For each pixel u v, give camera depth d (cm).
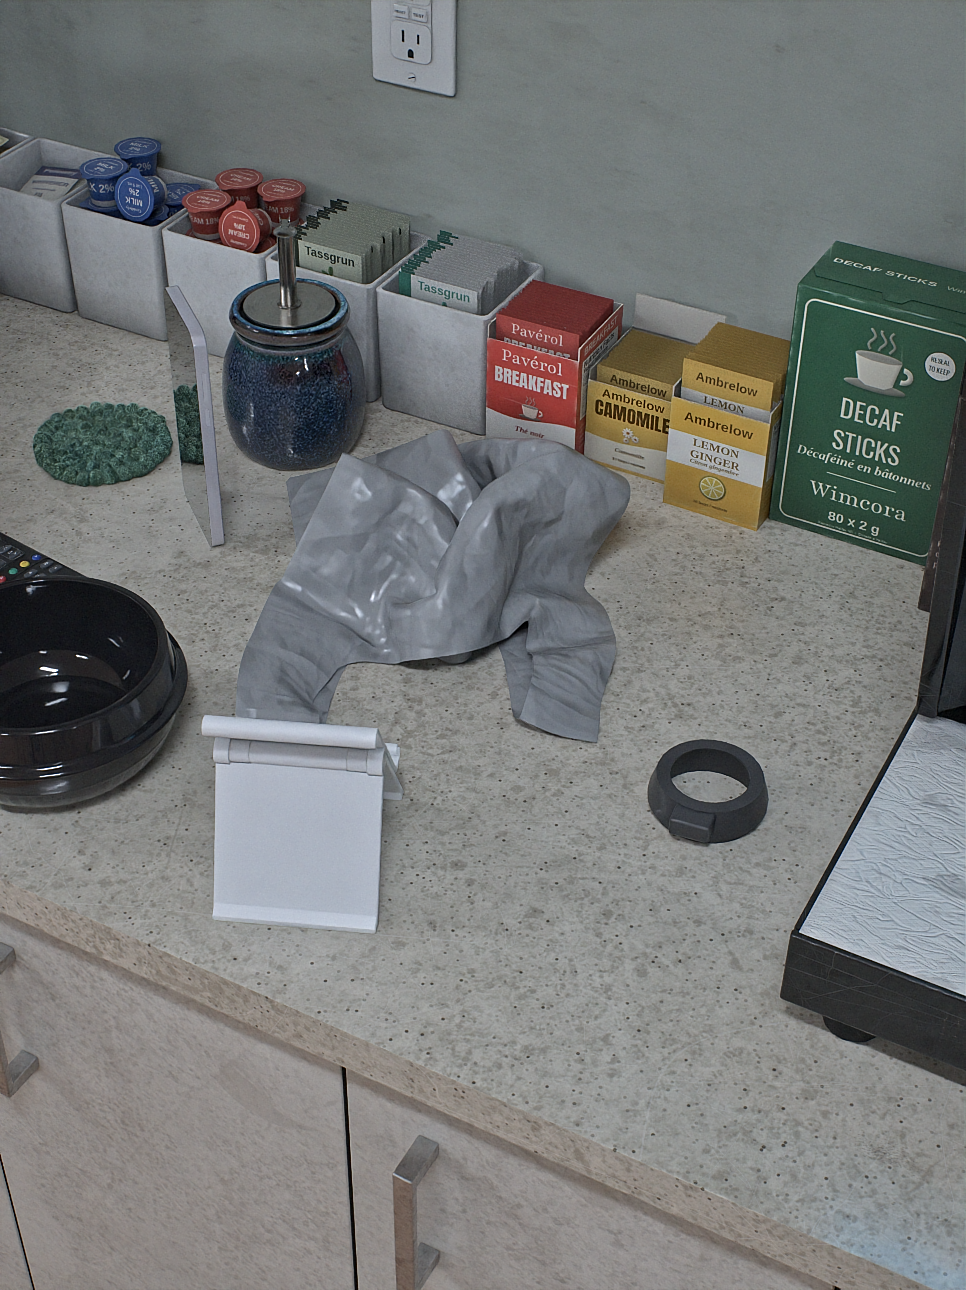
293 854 100.7
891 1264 85.6
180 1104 113.3
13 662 115.0
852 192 126.2
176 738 113.4
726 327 130.3
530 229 140.4
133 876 104.3
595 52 129.6
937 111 120.2
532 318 133.0
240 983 98.3
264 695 112.4
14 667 115.0
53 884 103.7
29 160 156.8
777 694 117.2
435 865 105.3
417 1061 94.5
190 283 145.6
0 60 156.3
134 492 133.9
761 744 113.5
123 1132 118.9
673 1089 93.3
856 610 124.0
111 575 126.1
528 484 118.7
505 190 139.5
